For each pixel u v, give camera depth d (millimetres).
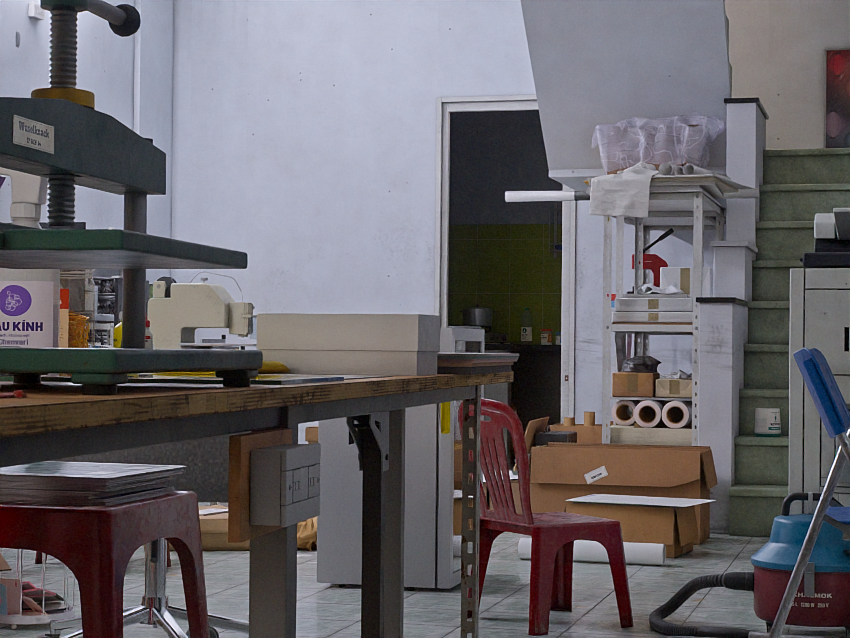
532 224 12812
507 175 12877
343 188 10687
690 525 6740
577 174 9361
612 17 8641
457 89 10508
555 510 7209
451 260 12969
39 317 1967
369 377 2115
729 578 4842
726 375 7499
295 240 10762
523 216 12839
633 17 8617
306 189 10750
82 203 9873
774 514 7365
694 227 7885
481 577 5102
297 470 1643
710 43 8635
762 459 7594
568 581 5218
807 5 9970
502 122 12895
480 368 2571
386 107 10624
